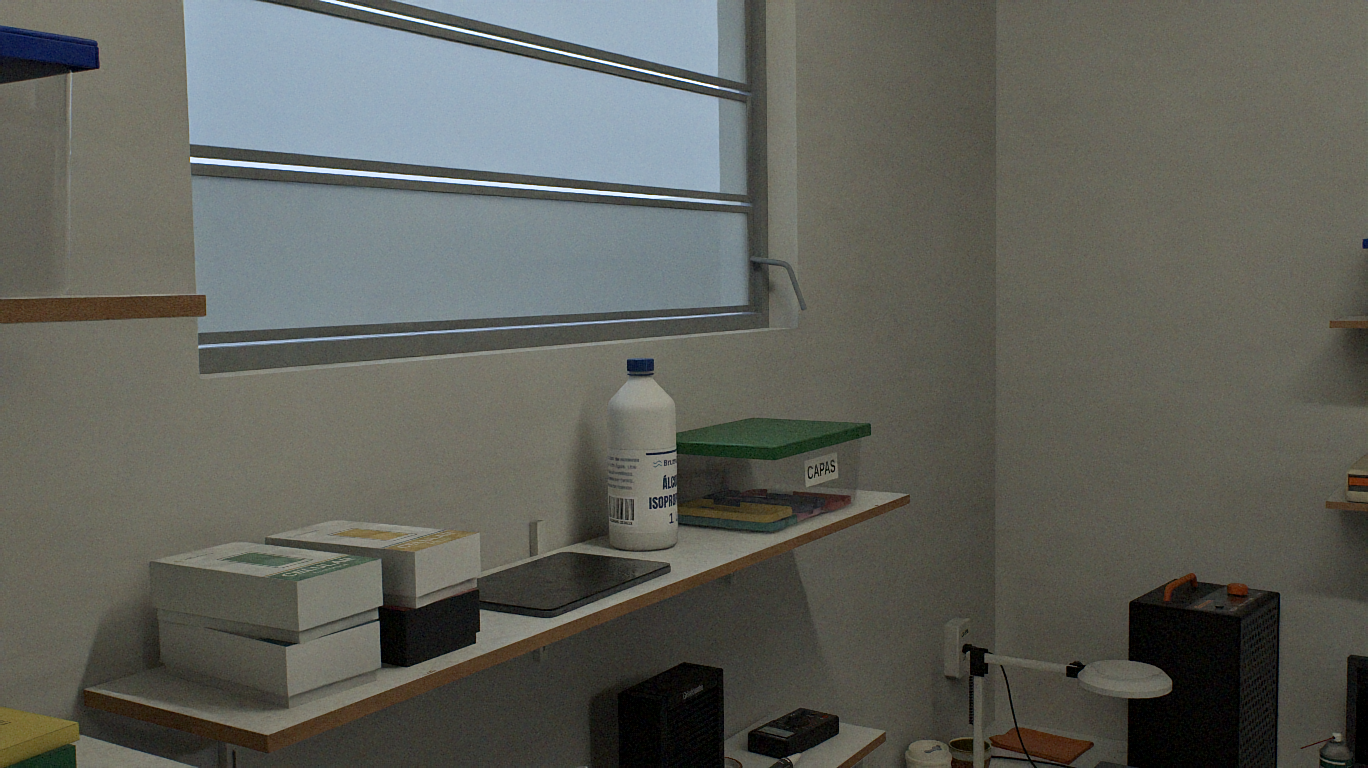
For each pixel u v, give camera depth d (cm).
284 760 131.5
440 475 149.5
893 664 261.8
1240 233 278.2
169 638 113.7
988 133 300.0
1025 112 300.5
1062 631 304.6
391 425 142.8
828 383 233.5
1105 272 293.6
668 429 163.8
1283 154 272.7
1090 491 298.9
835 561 238.0
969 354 293.5
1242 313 279.1
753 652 212.9
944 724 286.7
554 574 147.5
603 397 175.9
